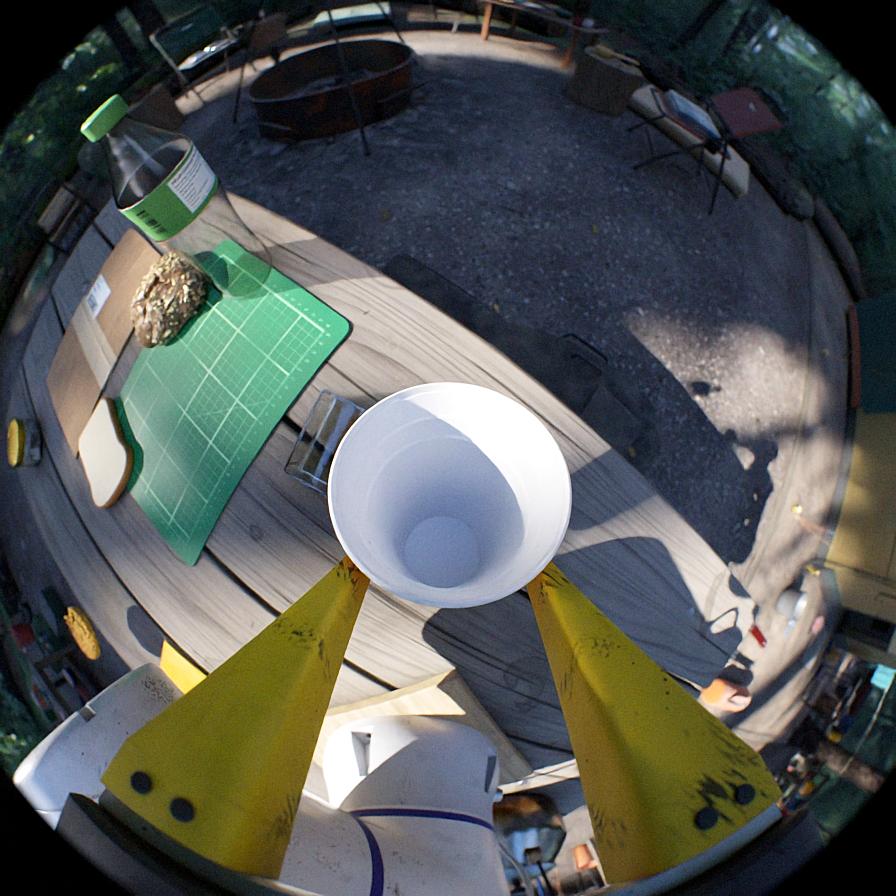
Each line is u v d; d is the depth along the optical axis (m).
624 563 0.290
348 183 1.015
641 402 0.938
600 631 0.066
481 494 0.172
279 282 0.267
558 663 0.070
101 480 0.232
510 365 0.284
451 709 0.256
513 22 0.960
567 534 0.286
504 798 0.265
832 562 1.014
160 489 0.253
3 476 0.752
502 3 0.658
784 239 1.261
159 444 0.254
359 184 1.020
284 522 0.267
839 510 1.128
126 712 0.055
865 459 0.994
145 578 0.250
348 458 0.112
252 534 0.264
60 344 0.232
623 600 0.290
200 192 0.126
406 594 0.085
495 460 0.144
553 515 0.107
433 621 0.275
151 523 0.253
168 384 0.256
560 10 0.633
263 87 0.772
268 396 0.265
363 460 0.121
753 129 0.445
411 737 0.222
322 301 0.273
